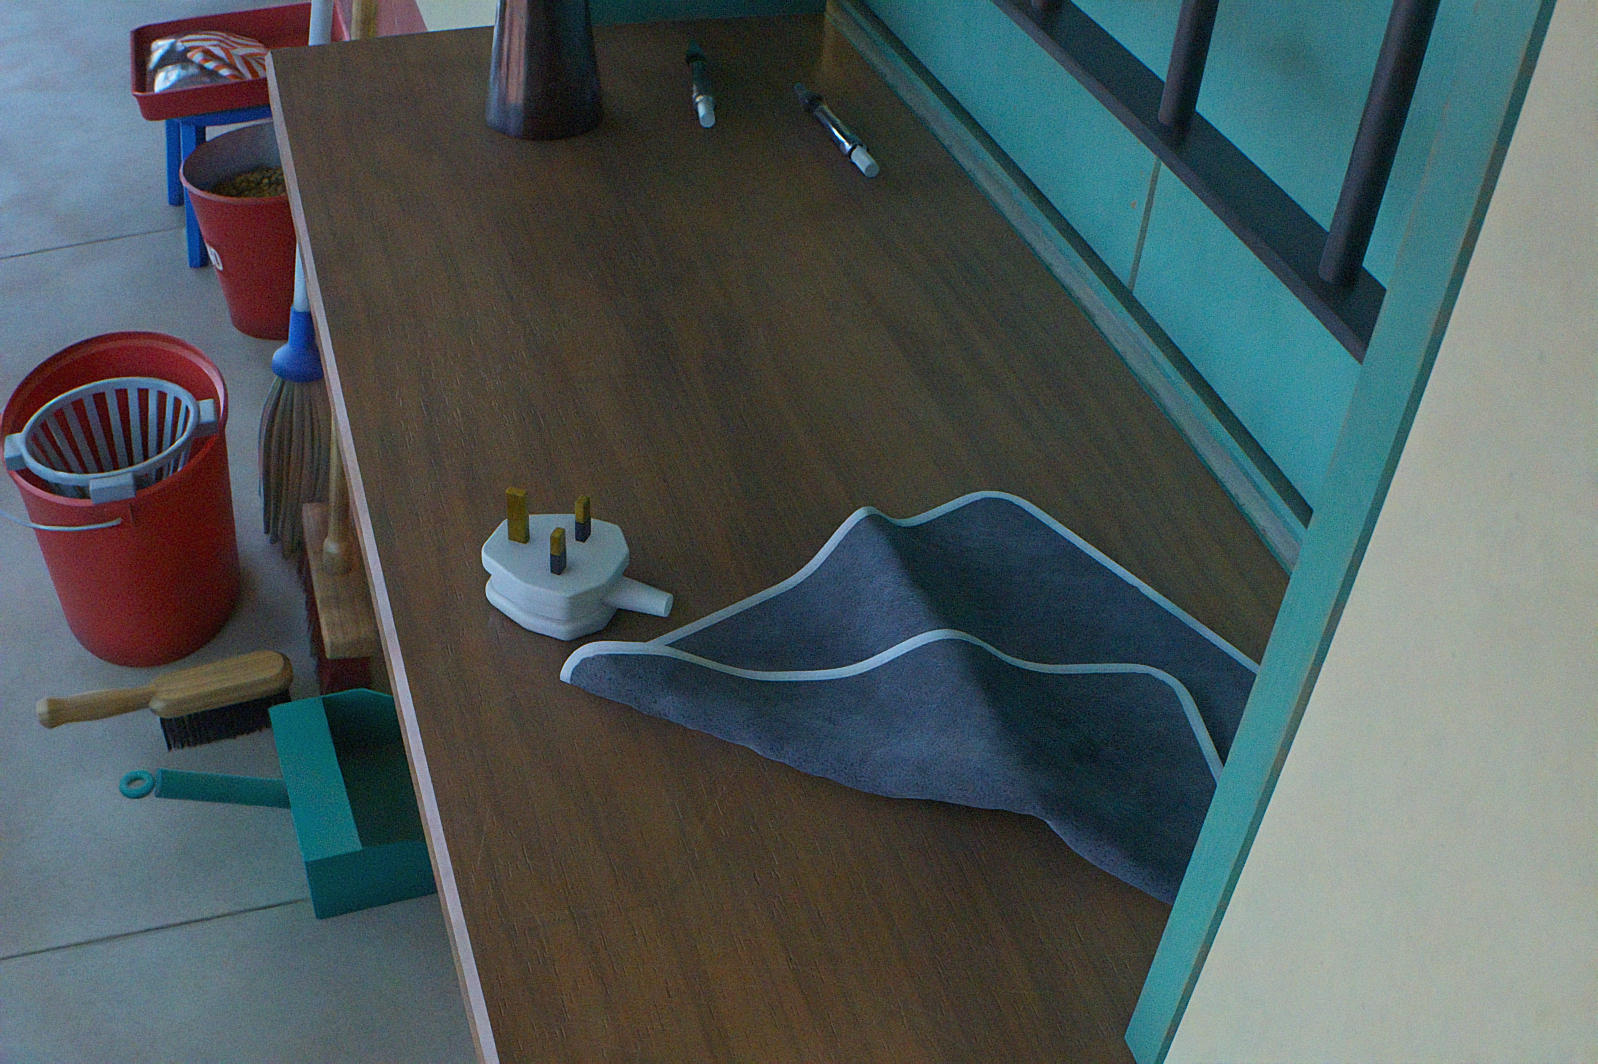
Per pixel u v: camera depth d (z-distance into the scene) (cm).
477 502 70.2
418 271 82.0
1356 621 37.8
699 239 85.1
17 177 274.0
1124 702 63.9
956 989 55.7
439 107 94.5
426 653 64.3
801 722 61.5
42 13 324.9
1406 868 37.9
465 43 100.9
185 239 259.1
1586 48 26.1
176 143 255.8
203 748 187.6
